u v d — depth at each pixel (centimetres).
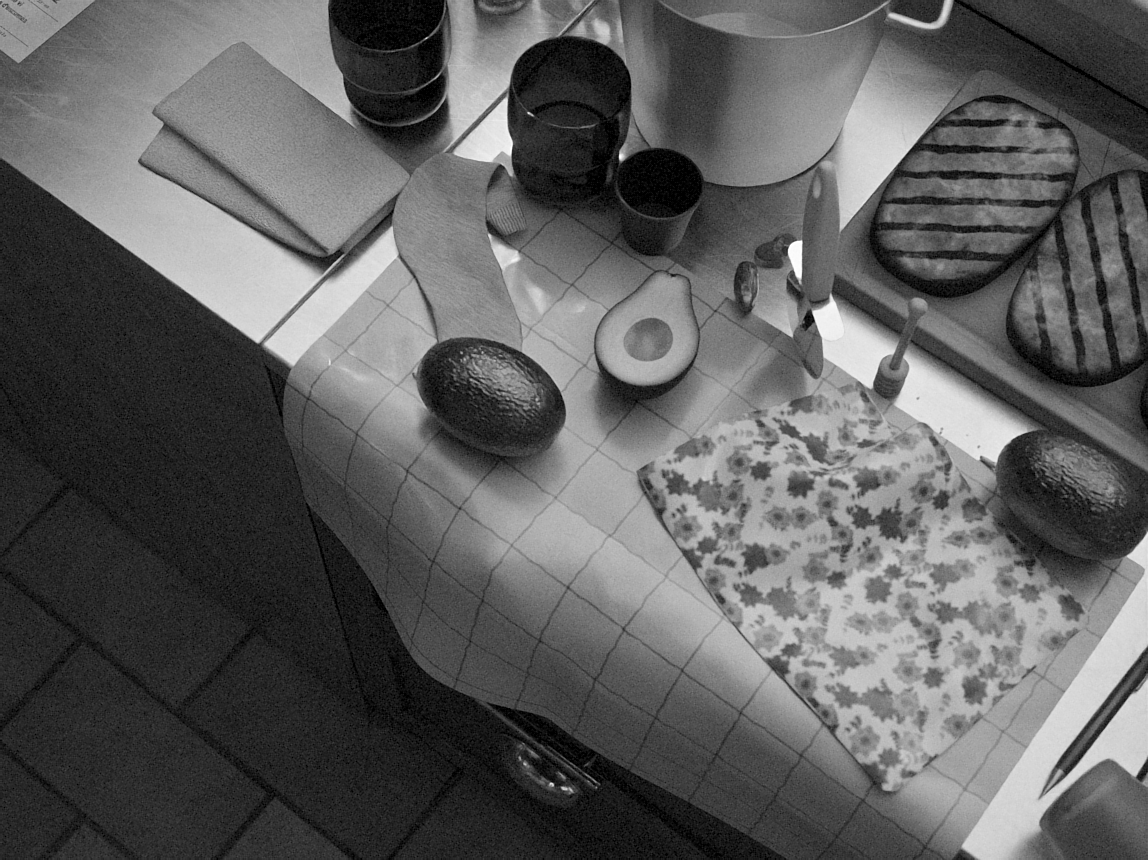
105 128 130.9
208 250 126.4
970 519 117.4
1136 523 111.8
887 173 129.9
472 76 133.4
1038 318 120.3
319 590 168.1
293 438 125.9
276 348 123.0
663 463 116.9
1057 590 115.0
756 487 115.6
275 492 151.1
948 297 122.7
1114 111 132.6
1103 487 111.3
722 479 117.0
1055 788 109.9
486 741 174.0
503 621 117.7
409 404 120.8
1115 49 130.3
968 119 127.3
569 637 116.5
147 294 131.8
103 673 203.5
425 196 128.0
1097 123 132.1
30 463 215.0
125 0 136.2
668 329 120.3
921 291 122.9
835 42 112.9
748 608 114.6
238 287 125.1
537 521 116.8
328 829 195.9
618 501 117.7
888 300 122.6
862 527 115.2
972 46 135.2
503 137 131.0
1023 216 123.9
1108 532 111.5
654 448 119.6
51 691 202.5
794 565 115.0
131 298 135.4
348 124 129.6
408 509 119.8
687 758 117.9
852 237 124.9
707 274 126.0
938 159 126.0
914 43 135.2
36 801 196.8
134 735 200.3
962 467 119.4
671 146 127.2
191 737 200.3
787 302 122.4
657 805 150.2
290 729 200.8
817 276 112.1
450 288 124.6
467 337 117.0
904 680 112.1
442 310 123.1
